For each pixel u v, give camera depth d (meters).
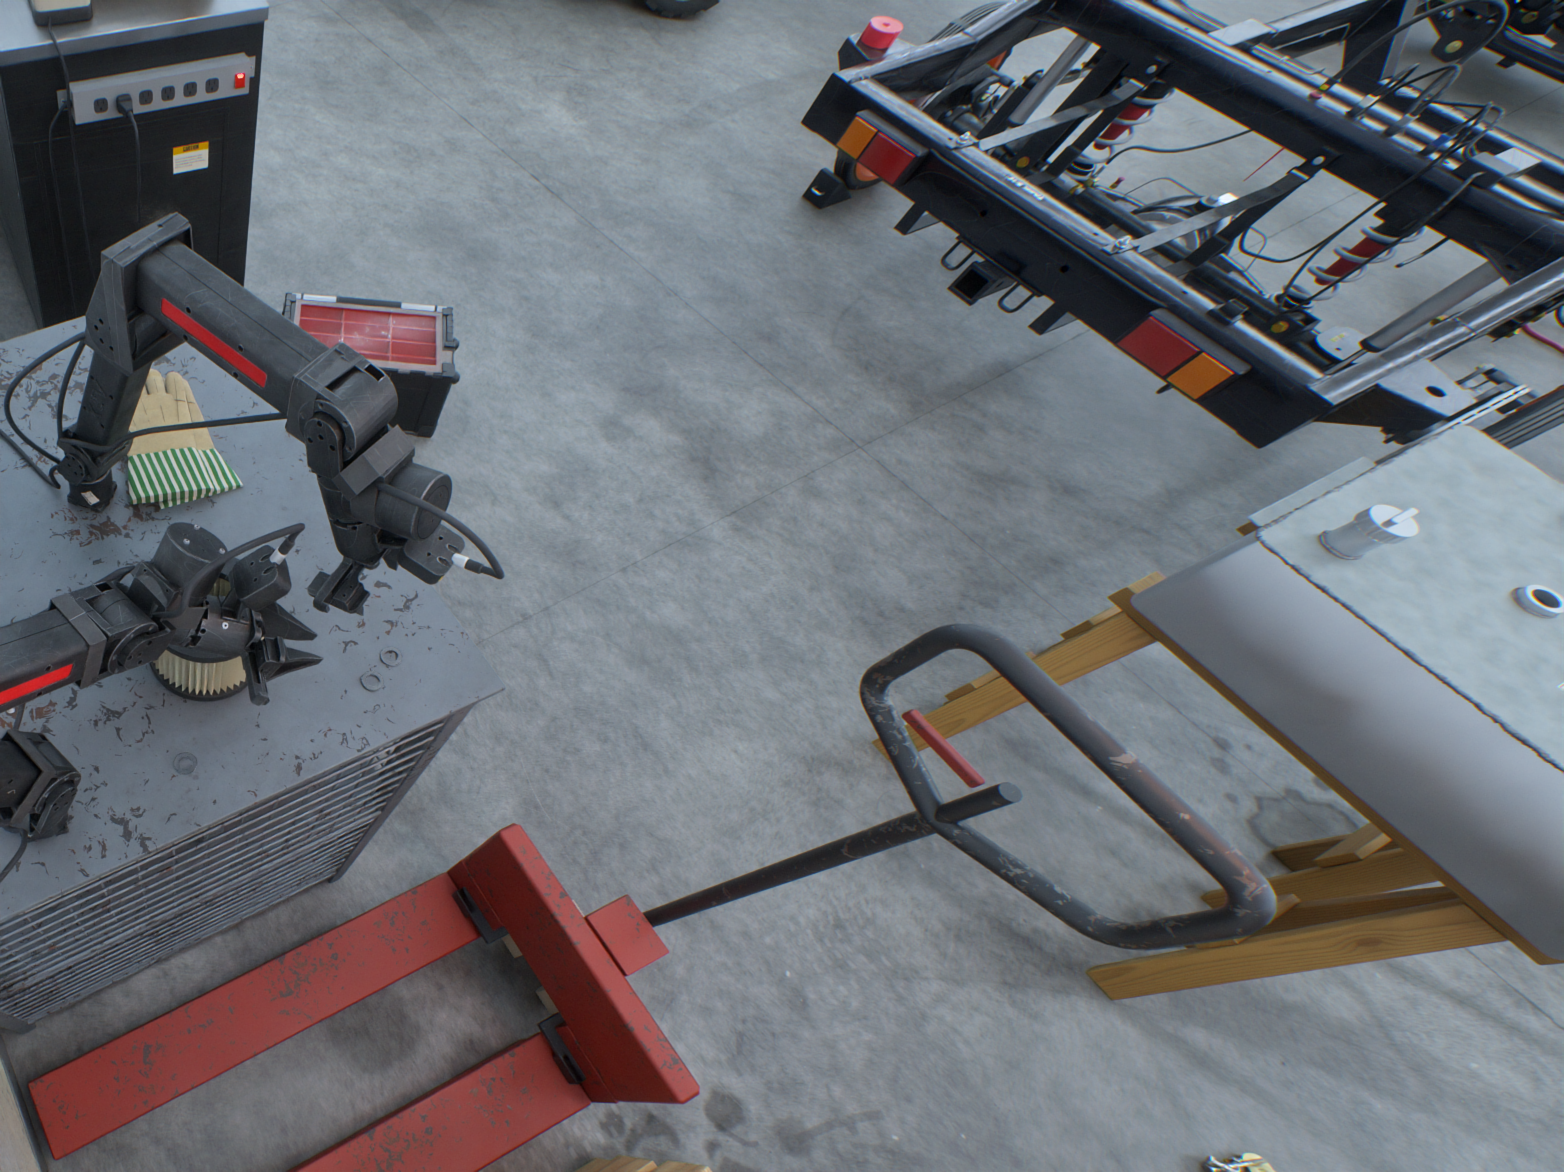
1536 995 1.811
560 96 3.396
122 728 0.974
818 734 2.095
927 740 0.926
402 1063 1.748
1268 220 3.033
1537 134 3.279
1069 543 2.368
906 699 2.141
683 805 2.009
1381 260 2.133
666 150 3.227
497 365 2.691
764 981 1.824
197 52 1.773
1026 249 1.997
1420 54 3.545
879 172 2.168
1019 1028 1.780
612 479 2.474
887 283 2.875
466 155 3.211
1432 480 1.417
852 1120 1.700
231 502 1.128
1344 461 2.508
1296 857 1.915
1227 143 3.251
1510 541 1.358
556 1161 1.666
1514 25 3.484
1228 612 1.430
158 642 0.720
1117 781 0.771
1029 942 1.862
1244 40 2.300
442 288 2.861
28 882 0.891
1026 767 2.055
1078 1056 1.755
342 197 3.091
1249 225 2.132
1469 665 1.252
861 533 2.384
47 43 1.669
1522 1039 1.771
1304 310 2.195
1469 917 1.347
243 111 1.913
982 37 2.286
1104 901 1.904
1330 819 1.994
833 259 2.933
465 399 2.622
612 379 2.663
